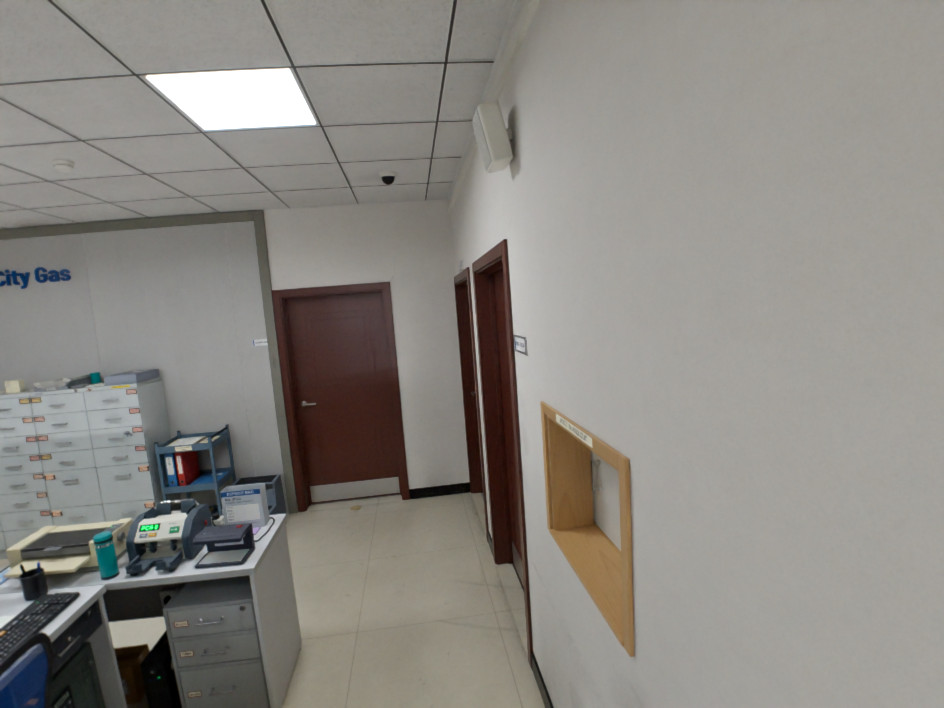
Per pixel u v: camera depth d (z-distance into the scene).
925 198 0.381
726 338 0.663
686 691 0.842
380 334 4.415
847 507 0.485
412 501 4.396
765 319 0.584
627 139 0.894
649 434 0.915
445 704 2.069
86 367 3.991
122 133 2.219
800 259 0.521
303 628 2.666
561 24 1.168
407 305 4.283
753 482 0.630
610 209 0.998
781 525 0.583
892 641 0.439
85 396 3.632
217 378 4.137
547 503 1.691
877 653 0.456
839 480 0.493
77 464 3.672
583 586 1.396
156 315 4.024
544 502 1.780
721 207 0.647
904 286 0.407
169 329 4.048
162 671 1.985
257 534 2.235
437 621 2.653
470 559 3.298
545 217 1.458
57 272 3.875
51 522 3.688
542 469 1.768
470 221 3.055
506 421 2.995
